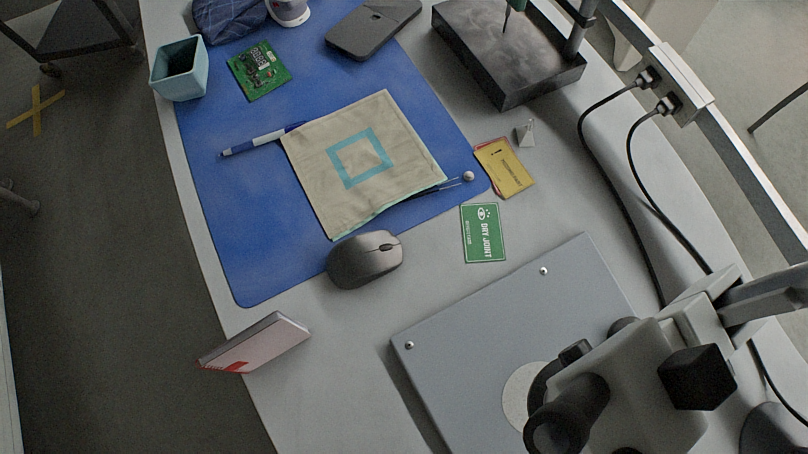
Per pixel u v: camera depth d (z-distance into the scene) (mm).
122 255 1558
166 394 1377
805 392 511
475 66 668
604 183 635
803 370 522
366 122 671
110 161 1709
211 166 656
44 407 1343
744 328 302
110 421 1334
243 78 709
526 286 569
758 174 485
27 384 1373
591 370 264
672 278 582
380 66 711
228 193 639
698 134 1699
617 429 251
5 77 1950
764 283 264
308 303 584
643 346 263
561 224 614
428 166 643
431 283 590
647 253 596
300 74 711
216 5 753
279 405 538
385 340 566
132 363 1413
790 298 232
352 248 568
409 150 653
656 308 568
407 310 578
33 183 1692
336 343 565
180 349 1434
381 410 535
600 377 258
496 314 558
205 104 698
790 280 237
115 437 1314
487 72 642
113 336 1447
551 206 624
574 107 682
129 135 1751
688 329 309
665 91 556
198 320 1470
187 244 1568
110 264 1545
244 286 591
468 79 701
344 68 712
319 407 537
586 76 705
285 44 736
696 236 603
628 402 246
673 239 602
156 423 1339
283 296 587
